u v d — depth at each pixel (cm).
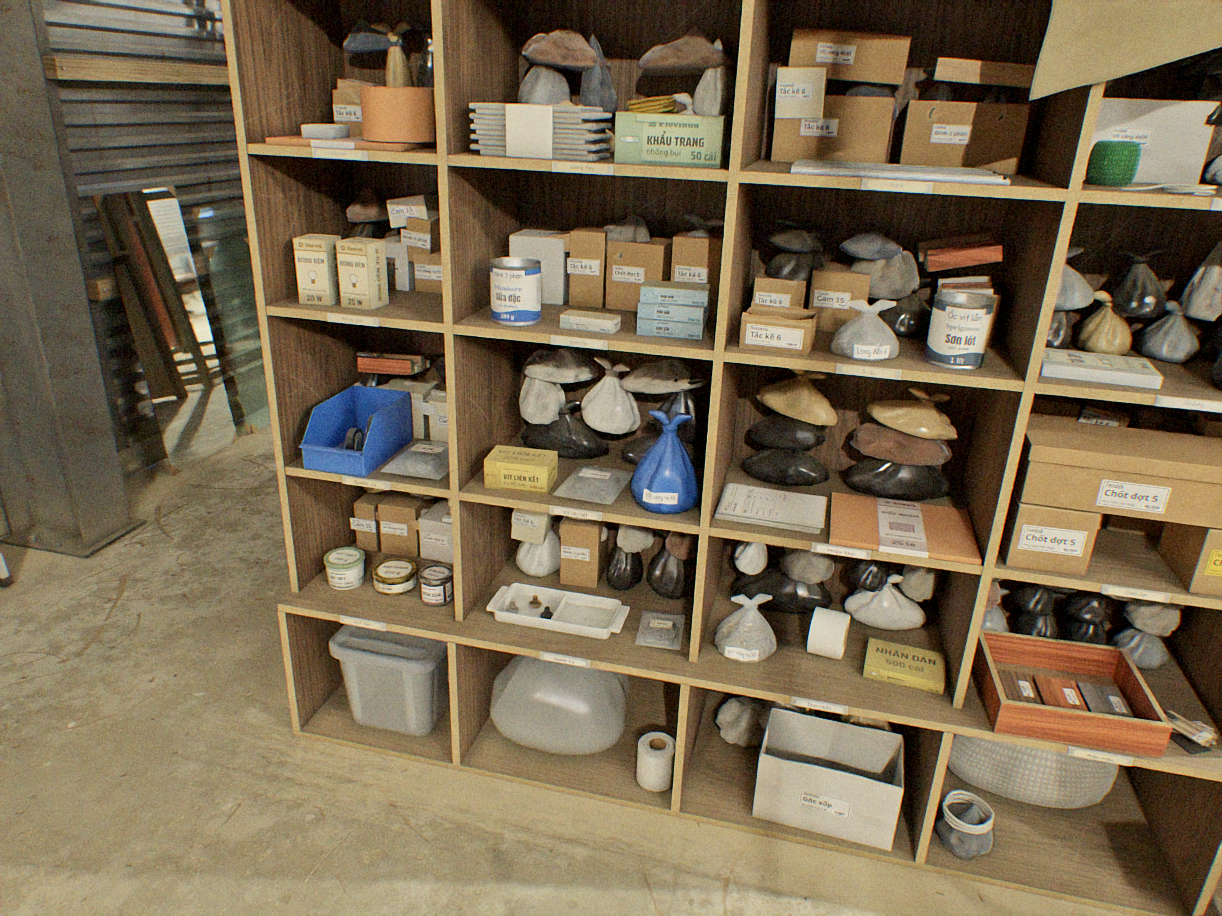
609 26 182.9
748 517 178.2
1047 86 132.5
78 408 287.0
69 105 318.0
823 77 166.7
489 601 207.7
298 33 181.5
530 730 220.2
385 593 208.4
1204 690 181.0
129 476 355.4
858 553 169.7
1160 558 170.6
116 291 330.5
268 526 320.2
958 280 178.9
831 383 198.9
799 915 174.9
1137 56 128.6
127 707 225.5
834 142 170.9
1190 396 146.6
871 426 190.5
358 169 207.7
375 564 221.9
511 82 187.2
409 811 196.4
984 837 187.8
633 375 197.4
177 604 270.5
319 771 206.9
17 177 255.4
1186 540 161.5
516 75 189.5
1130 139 155.8
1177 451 155.9
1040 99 167.7
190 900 173.1
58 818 191.0
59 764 206.0
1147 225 172.3
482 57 171.1
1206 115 152.3
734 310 171.2
